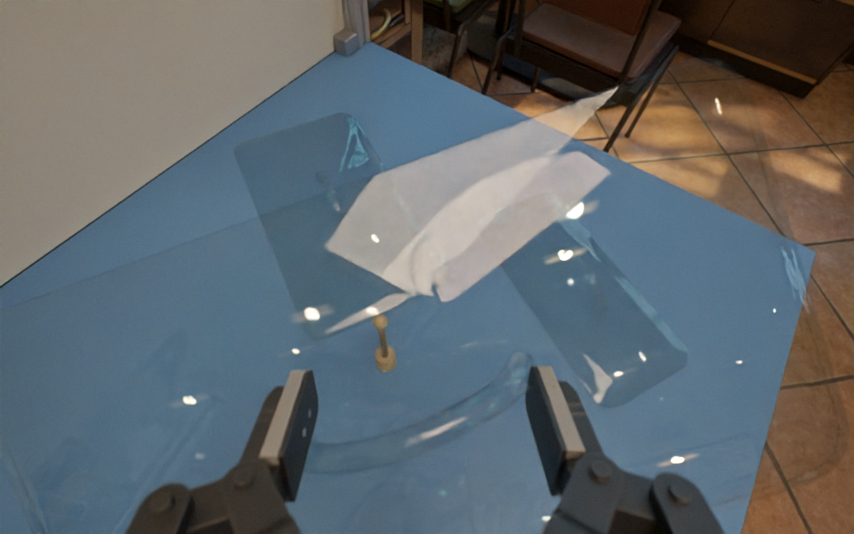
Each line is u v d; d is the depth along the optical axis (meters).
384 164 0.571
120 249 0.489
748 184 1.590
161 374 0.419
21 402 0.401
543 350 0.445
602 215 0.540
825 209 1.538
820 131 1.753
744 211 1.520
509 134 0.609
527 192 0.555
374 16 0.846
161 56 0.474
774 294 0.490
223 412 0.403
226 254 0.491
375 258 0.495
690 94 1.846
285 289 0.471
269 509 0.103
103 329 0.440
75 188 0.472
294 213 0.524
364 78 0.661
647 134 1.707
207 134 0.577
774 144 1.703
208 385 0.415
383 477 0.379
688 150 1.668
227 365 0.426
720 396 0.427
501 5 1.850
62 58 0.401
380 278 0.482
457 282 0.483
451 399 0.416
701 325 0.466
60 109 0.421
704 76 1.914
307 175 0.556
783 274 0.504
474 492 0.376
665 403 0.422
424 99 0.641
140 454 0.382
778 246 0.525
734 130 1.738
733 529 0.368
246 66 0.572
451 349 0.442
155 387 0.412
